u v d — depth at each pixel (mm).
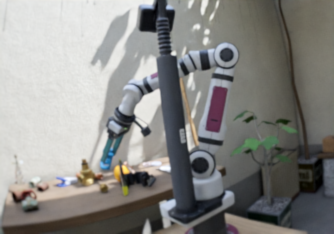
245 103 1844
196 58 636
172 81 536
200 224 546
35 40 973
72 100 1039
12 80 869
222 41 1820
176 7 1591
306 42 2299
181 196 491
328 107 2090
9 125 819
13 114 842
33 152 861
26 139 855
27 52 938
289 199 1335
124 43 1287
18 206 535
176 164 504
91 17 1187
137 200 660
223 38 1835
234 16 1997
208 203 526
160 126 1319
